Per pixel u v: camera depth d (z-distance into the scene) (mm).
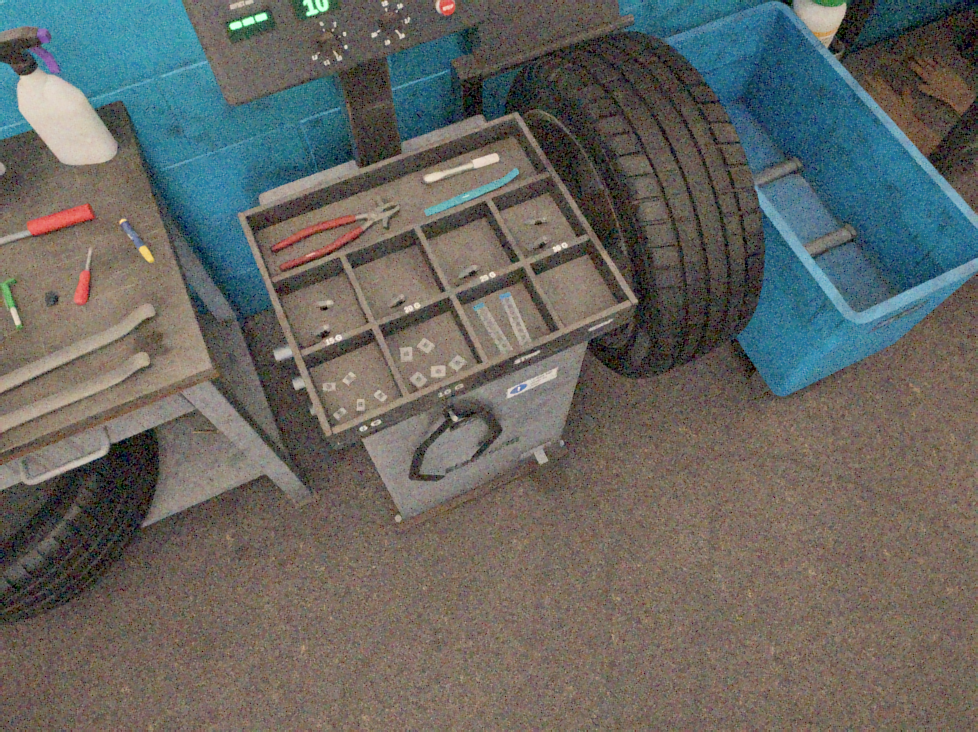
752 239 1193
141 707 1732
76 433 1111
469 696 1749
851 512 1940
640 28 1860
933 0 2363
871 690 1760
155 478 1724
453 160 1336
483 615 1825
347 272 1178
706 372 2105
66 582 1534
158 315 1156
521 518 1927
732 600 1845
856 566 1881
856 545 1904
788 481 1974
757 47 2055
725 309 1267
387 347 1123
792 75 1994
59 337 1139
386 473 1490
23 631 1800
